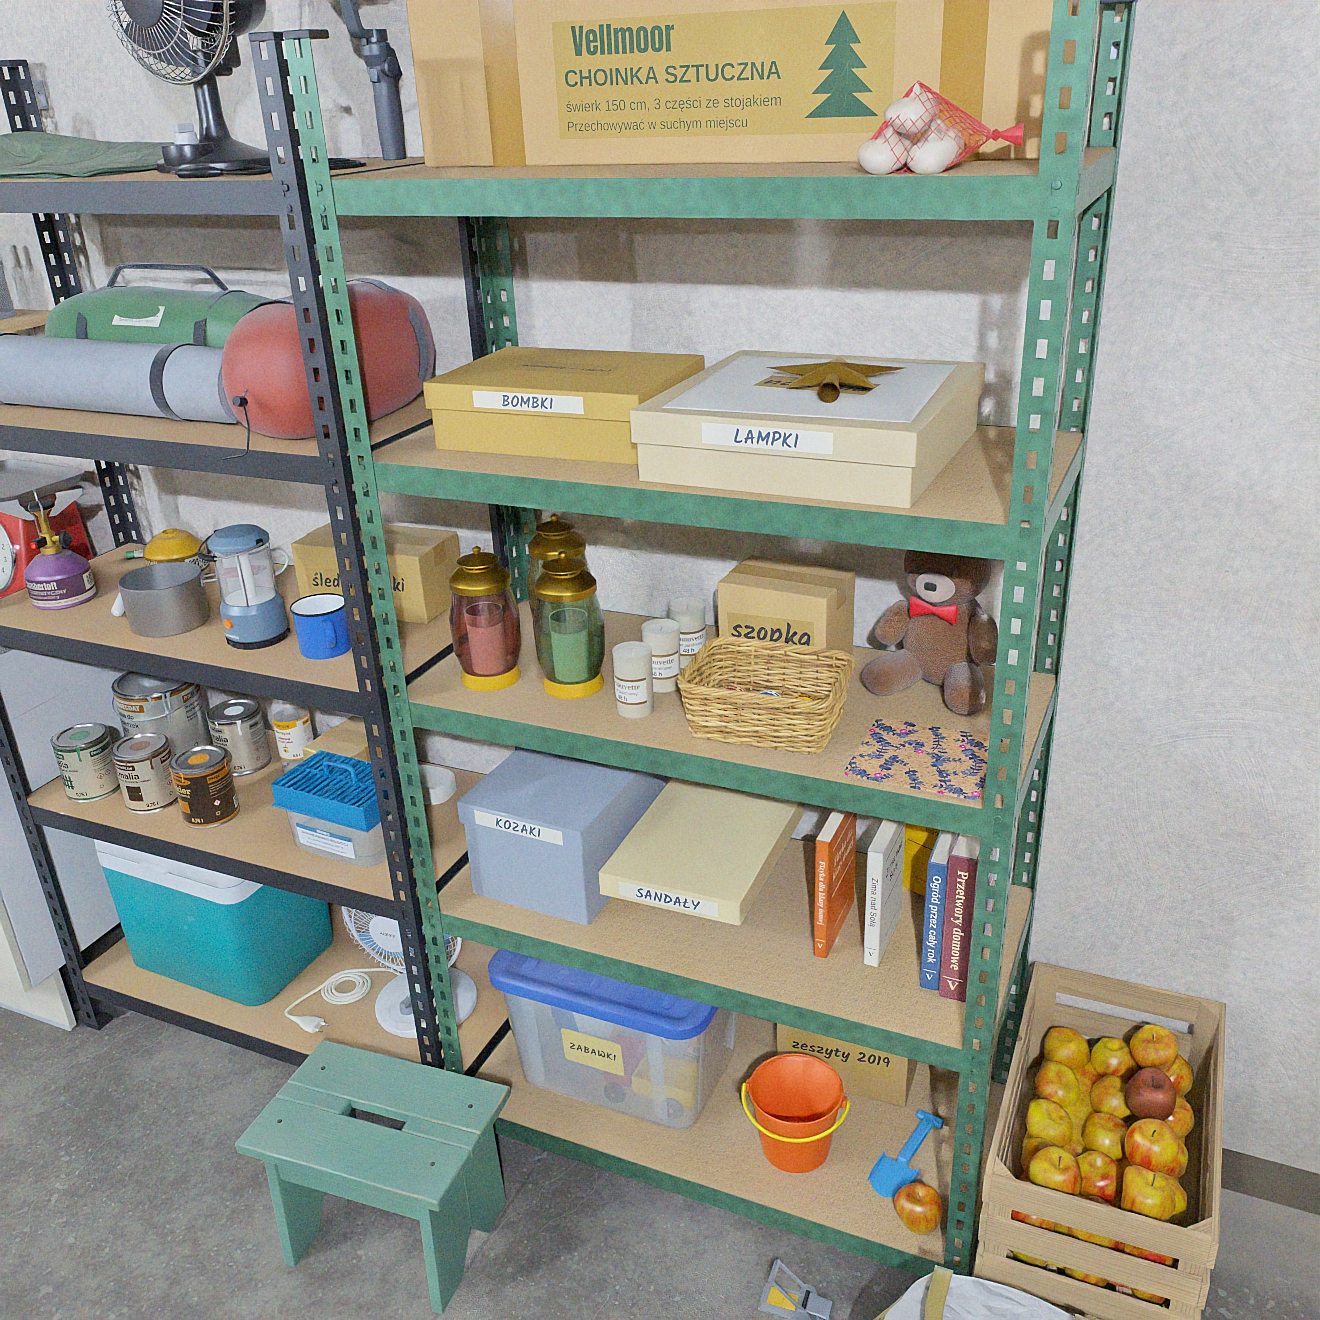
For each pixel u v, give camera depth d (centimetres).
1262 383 154.1
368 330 174.2
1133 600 172.2
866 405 144.1
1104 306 157.8
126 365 182.8
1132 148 149.2
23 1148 225.7
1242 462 158.9
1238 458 158.9
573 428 157.9
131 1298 196.7
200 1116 231.0
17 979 240.7
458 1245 194.5
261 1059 244.0
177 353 180.5
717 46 141.0
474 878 197.3
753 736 165.1
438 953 198.9
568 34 147.0
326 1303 194.6
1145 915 192.1
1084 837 190.7
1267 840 178.9
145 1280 199.6
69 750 224.5
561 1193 211.9
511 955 210.2
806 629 174.5
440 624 203.2
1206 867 184.5
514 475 154.7
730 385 155.8
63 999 250.6
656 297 182.2
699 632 182.3
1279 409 154.6
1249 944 186.9
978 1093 165.3
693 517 146.4
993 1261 166.8
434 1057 210.9
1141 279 154.8
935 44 132.2
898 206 122.2
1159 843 186.0
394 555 199.6
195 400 178.8
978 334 165.7
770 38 138.4
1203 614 169.0
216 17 167.8
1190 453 161.0
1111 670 177.7
